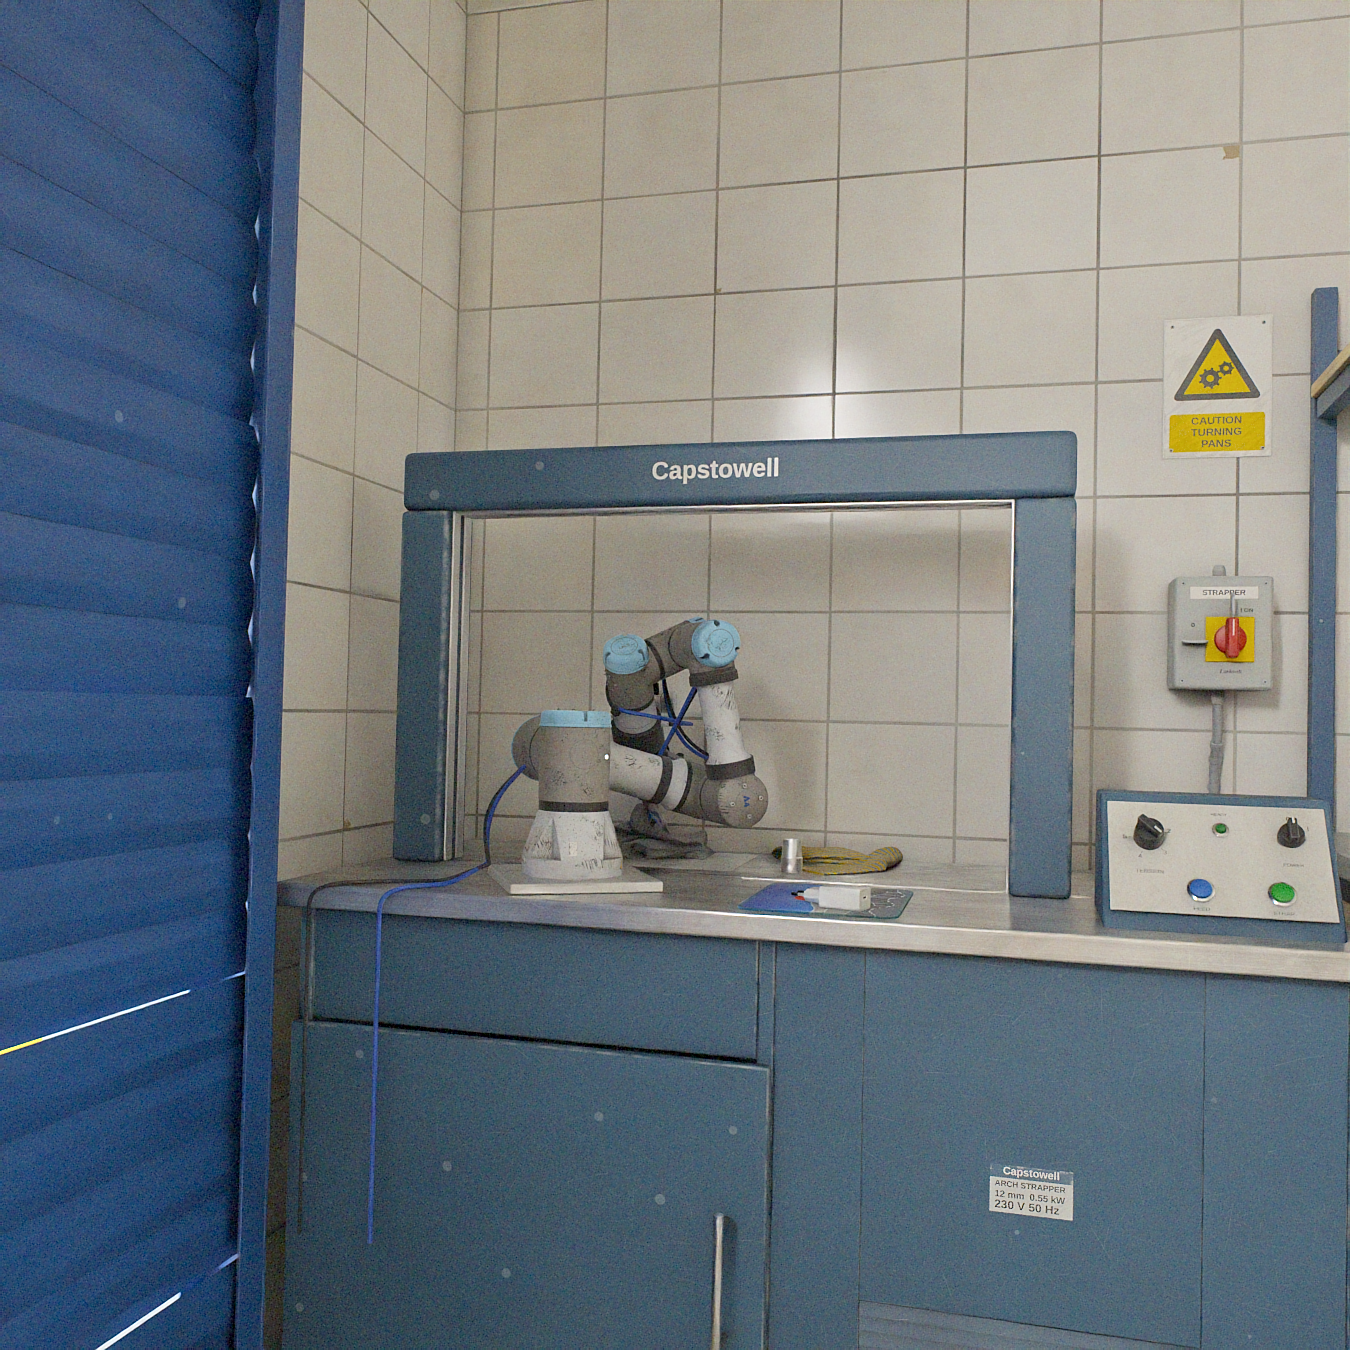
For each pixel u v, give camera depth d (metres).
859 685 2.022
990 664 1.969
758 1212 1.417
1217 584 1.801
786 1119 1.430
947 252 2.007
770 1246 1.430
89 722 1.282
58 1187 1.238
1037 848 1.583
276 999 1.713
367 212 1.917
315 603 1.793
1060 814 1.577
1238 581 1.793
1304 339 1.865
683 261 2.122
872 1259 1.400
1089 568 1.935
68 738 1.254
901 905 1.481
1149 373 1.921
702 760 2.086
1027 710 1.591
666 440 2.120
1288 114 1.881
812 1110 1.422
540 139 2.198
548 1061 1.488
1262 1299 1.295
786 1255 1.425
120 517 1.337
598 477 1.752
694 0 2.132
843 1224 1.409
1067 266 1.958
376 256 1.946
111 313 1.331
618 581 2.134
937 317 2.008
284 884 1.574
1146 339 1.924
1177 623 1.813
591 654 2.144
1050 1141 1.354
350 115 1.865
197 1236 1.449
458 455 1.810
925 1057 1.391
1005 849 1.954
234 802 1.520
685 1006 1.465
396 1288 1.530
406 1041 1.537
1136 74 1.940
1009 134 1.987
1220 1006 1.314
